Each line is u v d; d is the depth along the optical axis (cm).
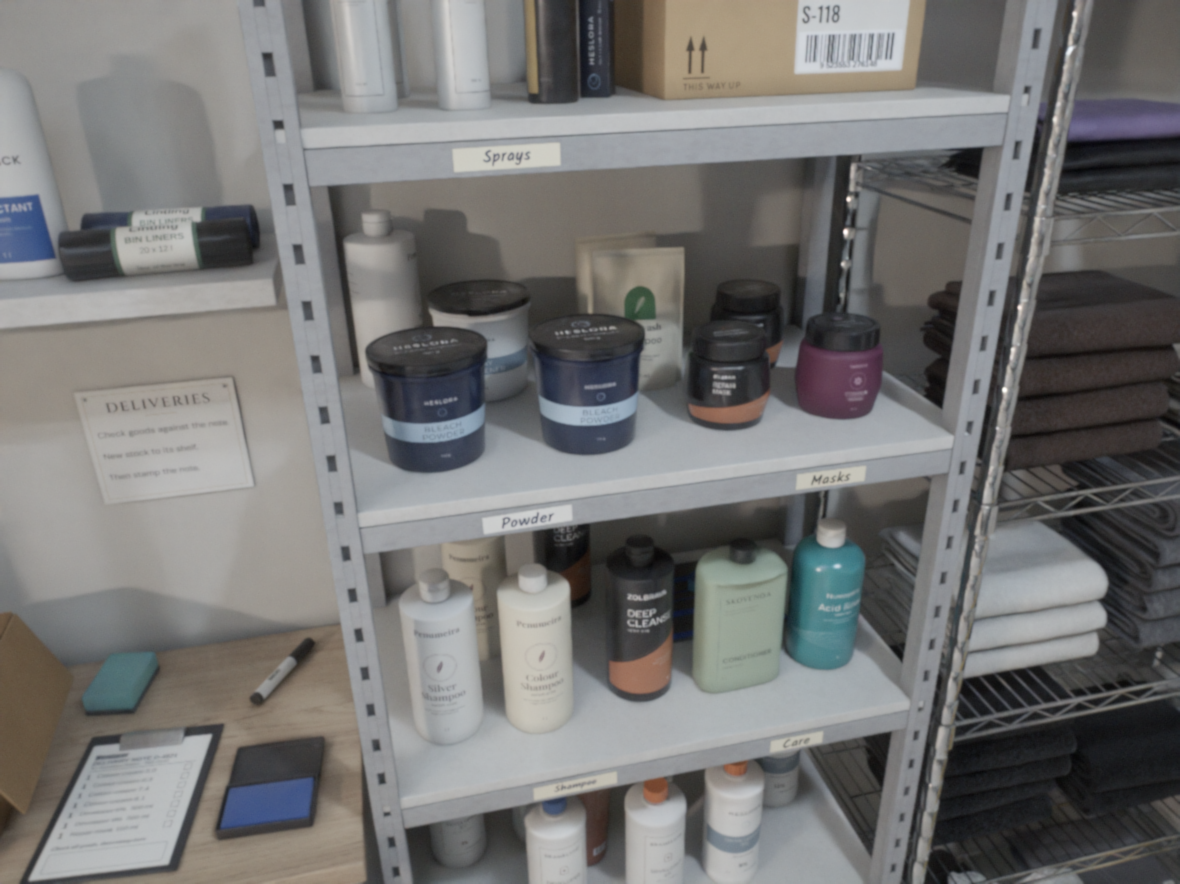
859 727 119.0
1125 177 103.8
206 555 135.0
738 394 102.7
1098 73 136.5
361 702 98.8
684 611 137.4
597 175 125.4
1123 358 113.3
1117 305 112.6
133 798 111.6
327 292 118.9
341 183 76.8
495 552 122.2
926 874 179.5
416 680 110.4
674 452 100.7
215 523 133.3
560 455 100.6
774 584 115.9
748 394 103.1
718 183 129.8
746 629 117.6
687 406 107.7
